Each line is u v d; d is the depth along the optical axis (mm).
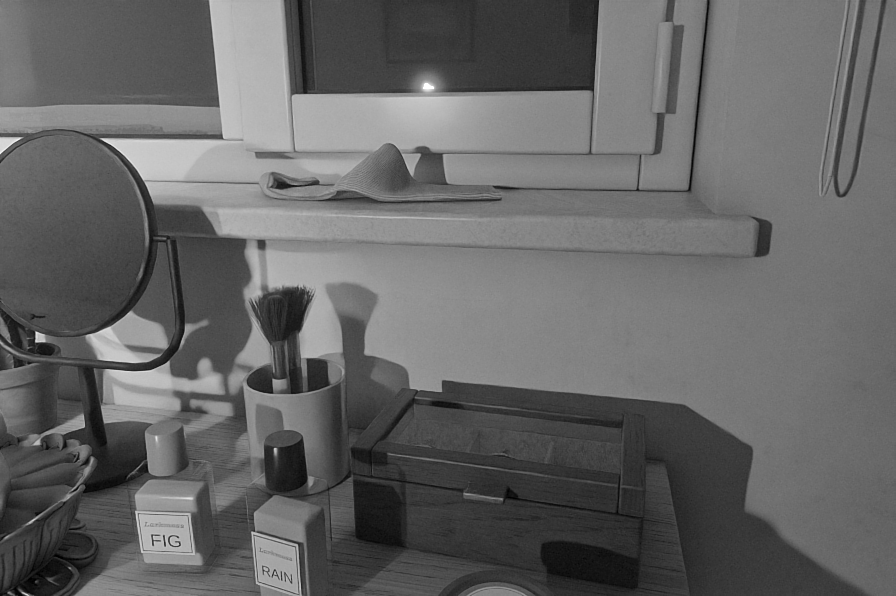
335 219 573
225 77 755
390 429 499
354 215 568
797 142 504
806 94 494
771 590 605
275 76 719
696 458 588
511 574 370
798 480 572
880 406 541
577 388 595
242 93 732
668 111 660
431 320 610
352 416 656
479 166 717
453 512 455
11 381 611
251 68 723
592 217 526
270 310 512
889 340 526
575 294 573
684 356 566
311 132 726
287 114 727
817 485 570
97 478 554
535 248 541
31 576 429
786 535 588
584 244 530
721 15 562
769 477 577
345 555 468
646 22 624
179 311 540
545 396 604
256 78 724
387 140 710
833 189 507
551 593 355
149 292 671
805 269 526
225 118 768
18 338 627
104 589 438
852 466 559
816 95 493
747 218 508
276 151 744
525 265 576
